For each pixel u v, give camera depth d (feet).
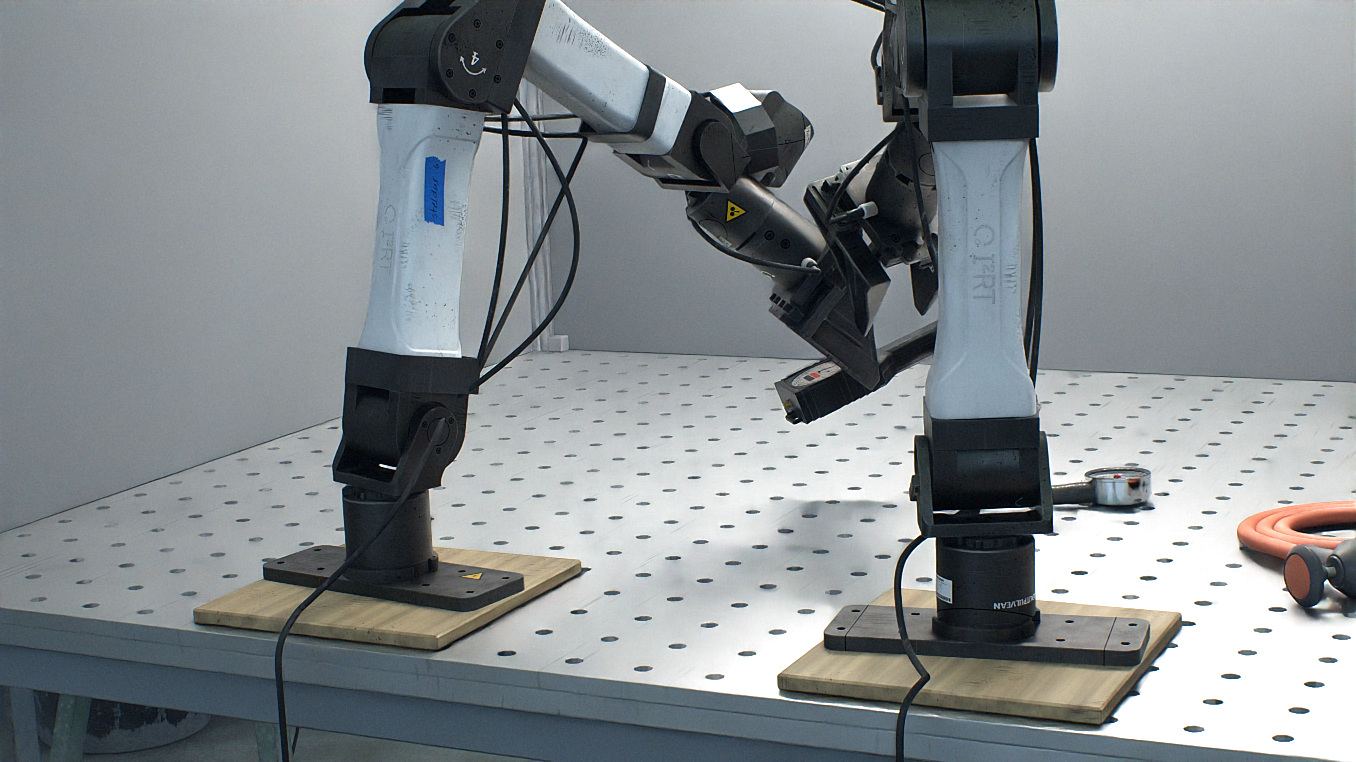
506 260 8.419
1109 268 7.624
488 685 4.673
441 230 5.092
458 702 4.719
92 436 6.324
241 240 6.918
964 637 4.452
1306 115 7.234
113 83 6.336
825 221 5.434
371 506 5.060
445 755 12.562
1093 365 7.714
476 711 4.739
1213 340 7.510
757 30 8.038
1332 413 6.849
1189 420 6.835
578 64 5.326
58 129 6.135
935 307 7.934
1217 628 4.697
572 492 6.213
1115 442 6.566
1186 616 4.793
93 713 12.681
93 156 6.273
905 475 6.252
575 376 8.047
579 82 5.335
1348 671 4.375
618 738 4.592
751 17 8.039
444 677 4.722
